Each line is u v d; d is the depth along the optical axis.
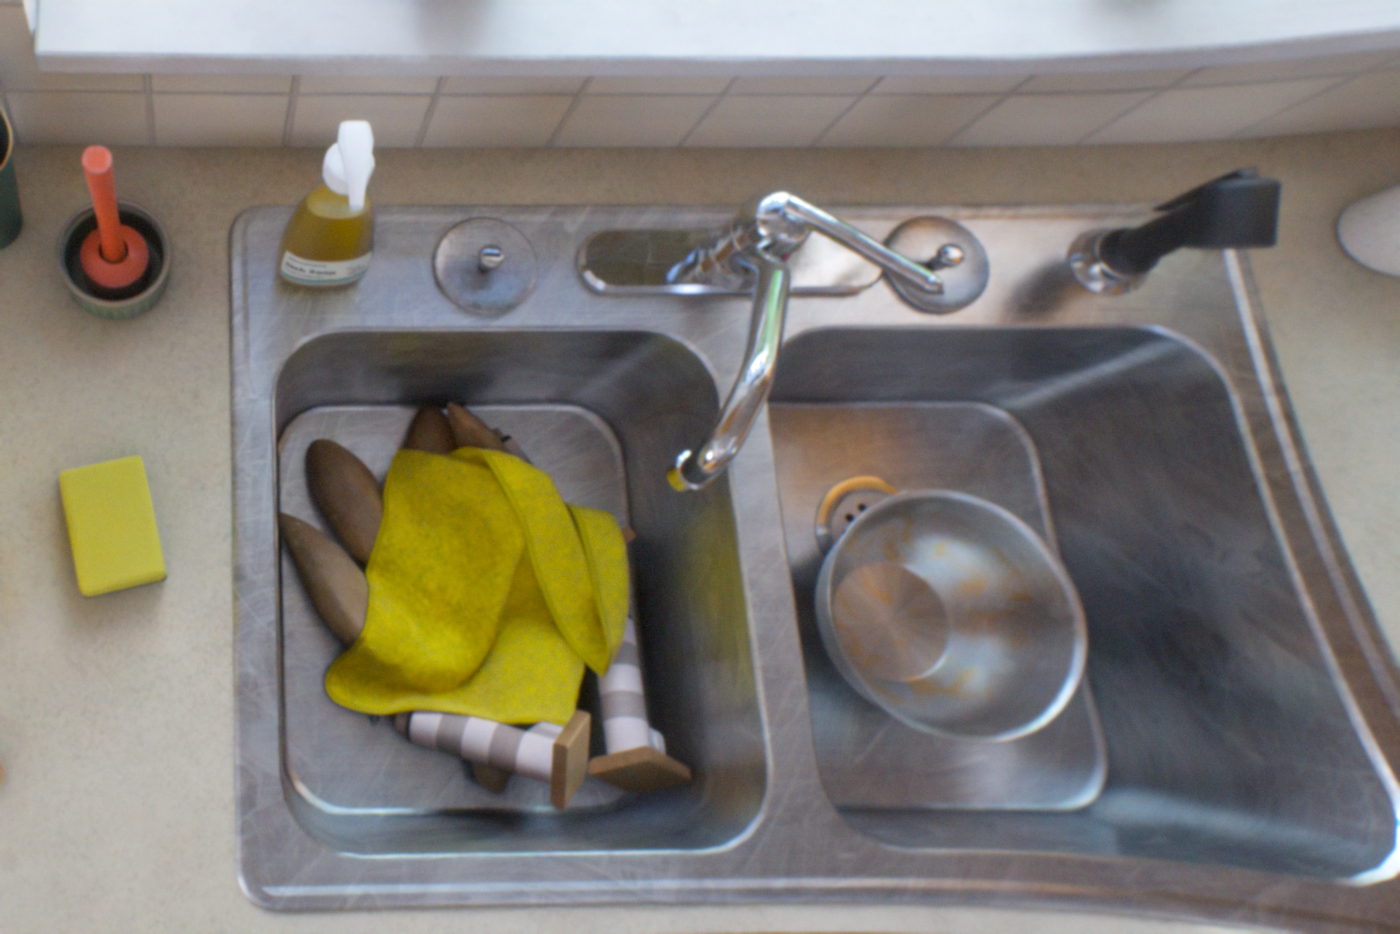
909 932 0.851
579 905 0.844
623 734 0.976
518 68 0.850
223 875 0.838
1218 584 0.978
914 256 0.982
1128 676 1.052
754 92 0.919
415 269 0.962
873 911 0.853
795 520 1.116
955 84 0.916
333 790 1.033
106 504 0.870
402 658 1.015
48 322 0.938
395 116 0.942
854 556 1.094
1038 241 0.994
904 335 0.986
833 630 0.994
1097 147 1.022
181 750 0.858
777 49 0.851
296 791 1.027
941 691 1.063
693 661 0.987
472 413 1.128
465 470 1.036
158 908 0.830
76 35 0.828
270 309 0.947
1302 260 1.001
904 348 1.015
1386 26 0.869
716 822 0.906
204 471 0.912
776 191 0.883
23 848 0.836
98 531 0.864
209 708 0.867
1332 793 0.922
